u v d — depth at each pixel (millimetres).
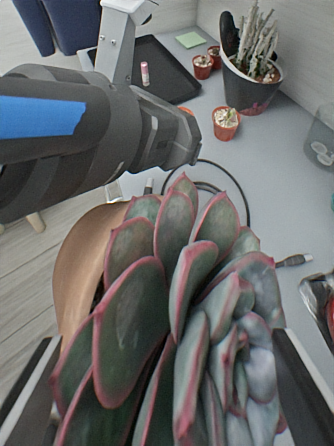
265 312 132
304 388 97
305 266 351
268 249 363
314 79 520
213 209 140
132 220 126
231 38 552
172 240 138
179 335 104
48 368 108
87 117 118
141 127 207
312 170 452
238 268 127
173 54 746
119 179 438
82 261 144
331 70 483
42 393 105
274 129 519
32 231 1201
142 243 131
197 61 639
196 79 604
